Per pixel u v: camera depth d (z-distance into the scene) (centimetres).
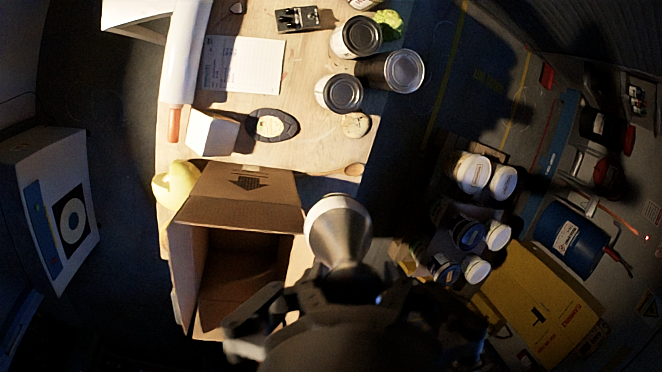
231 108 62.4
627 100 82.7
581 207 200.6
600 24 57.6
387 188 189.8
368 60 55.7
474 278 177.4
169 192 57.7
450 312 11.0
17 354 116.9
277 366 6.2
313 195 79.2
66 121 113.6
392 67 46.9
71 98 108.6
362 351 5.9
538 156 215.8
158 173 65.3
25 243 68.7
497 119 182.8
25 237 67.6
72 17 83.1
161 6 49.9
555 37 111.1
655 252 82.9
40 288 81.1
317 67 62.1
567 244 177.3
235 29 53.3
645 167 106.5
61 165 94.0
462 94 166.2
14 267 70.7
